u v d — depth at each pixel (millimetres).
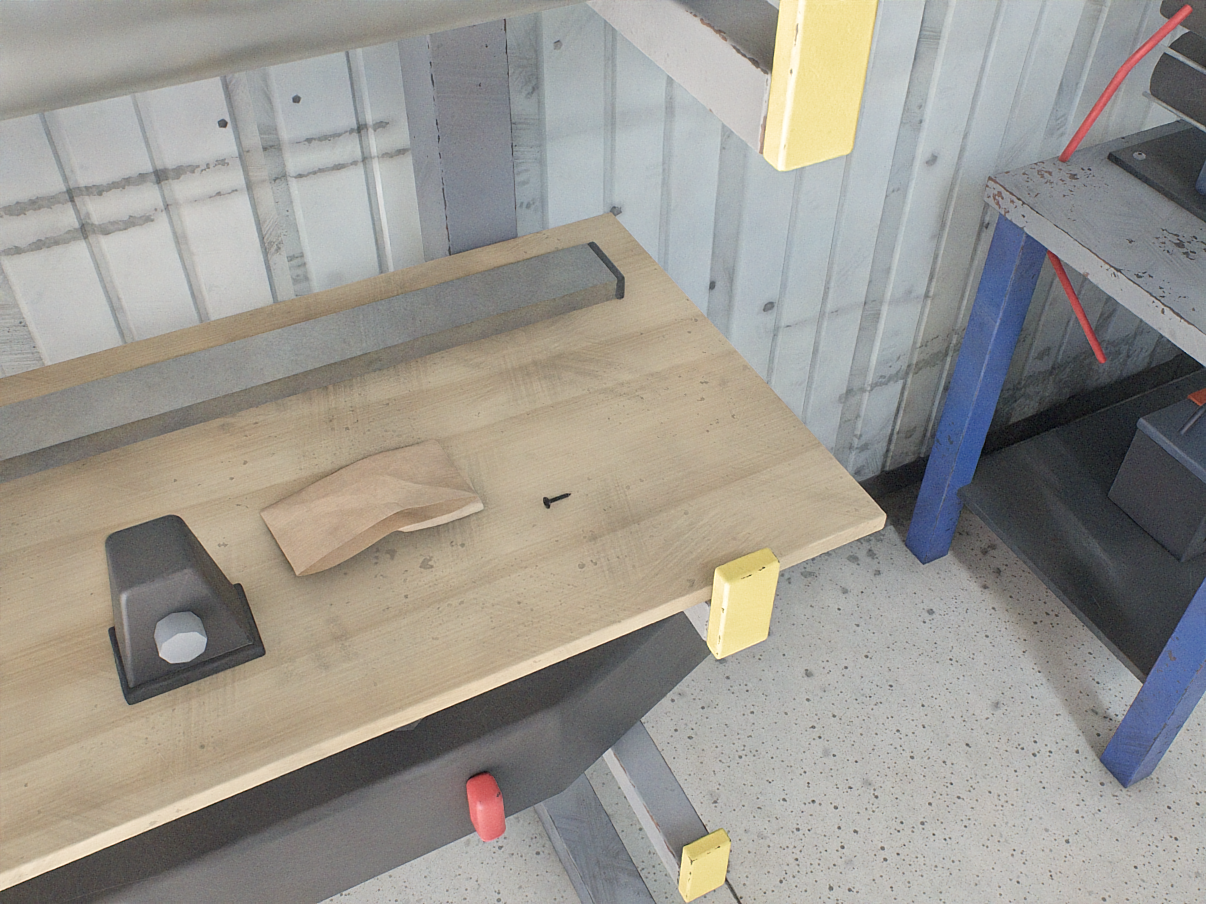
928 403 2177
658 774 1316
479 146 1166
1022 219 1638
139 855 1061
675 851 1250
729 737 1922
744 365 1106
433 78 1096
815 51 585
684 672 1385
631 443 1027
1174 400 2235
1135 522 2007
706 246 1645
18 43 507
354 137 1285
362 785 1114
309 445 1020
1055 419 2445
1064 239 1578
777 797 1846
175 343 1118
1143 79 1861
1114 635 1834
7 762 795
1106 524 2003
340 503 941
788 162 625
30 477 988
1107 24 1738
